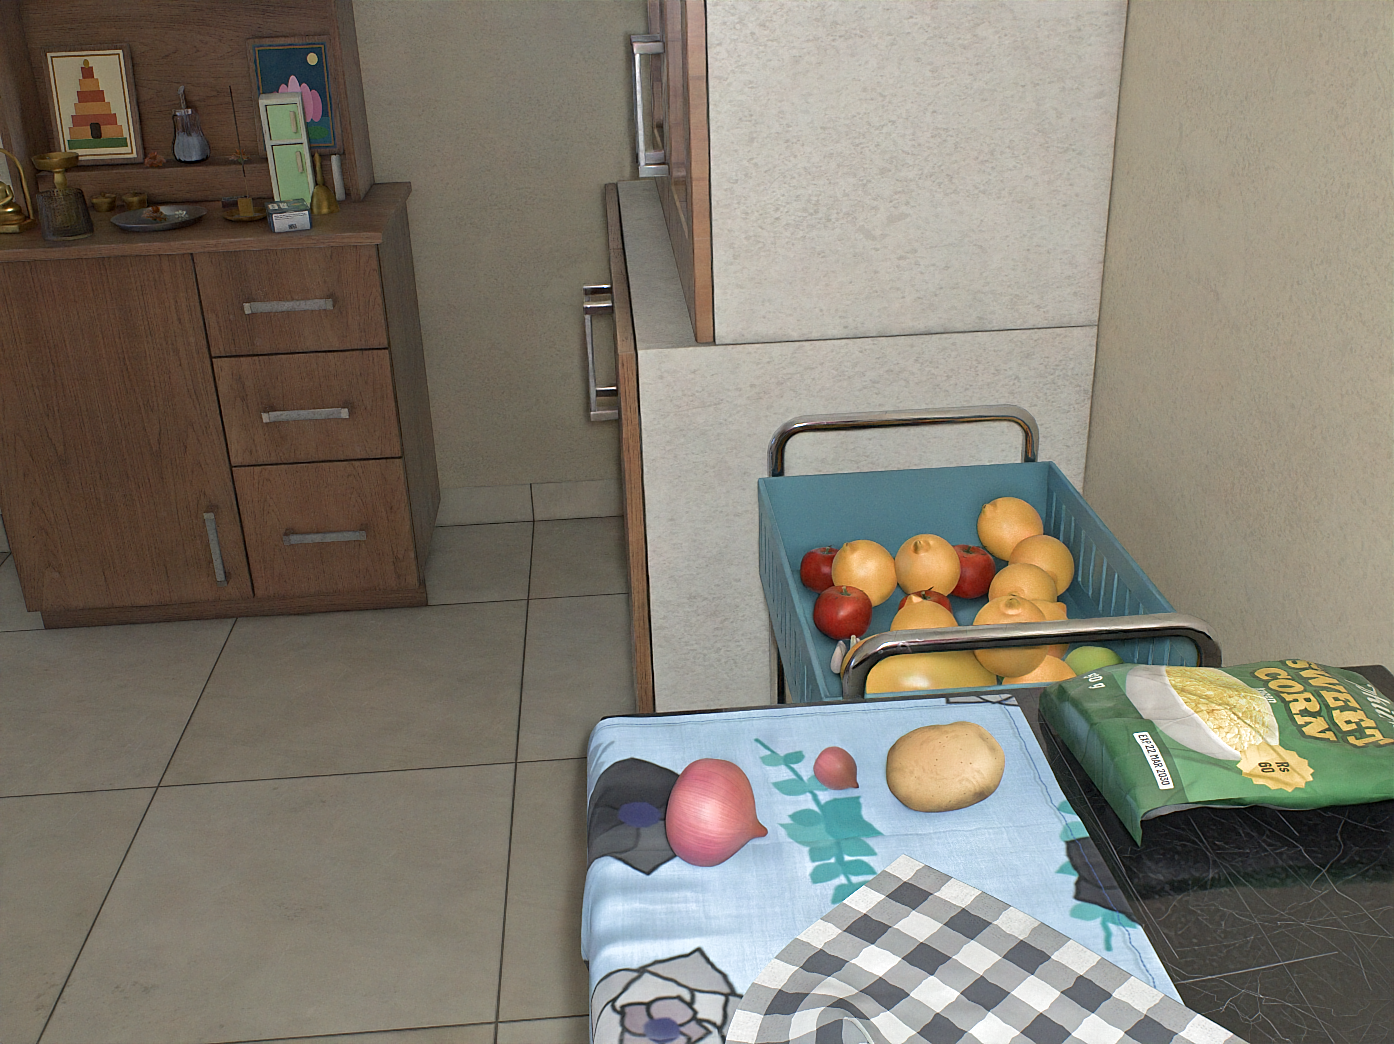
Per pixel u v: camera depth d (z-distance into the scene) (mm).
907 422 1391
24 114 2732
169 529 2735
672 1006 673
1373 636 959
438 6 2808
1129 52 1332
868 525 1426
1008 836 783
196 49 2794
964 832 787
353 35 2780
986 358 1461
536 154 2942
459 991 1891
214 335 2583
